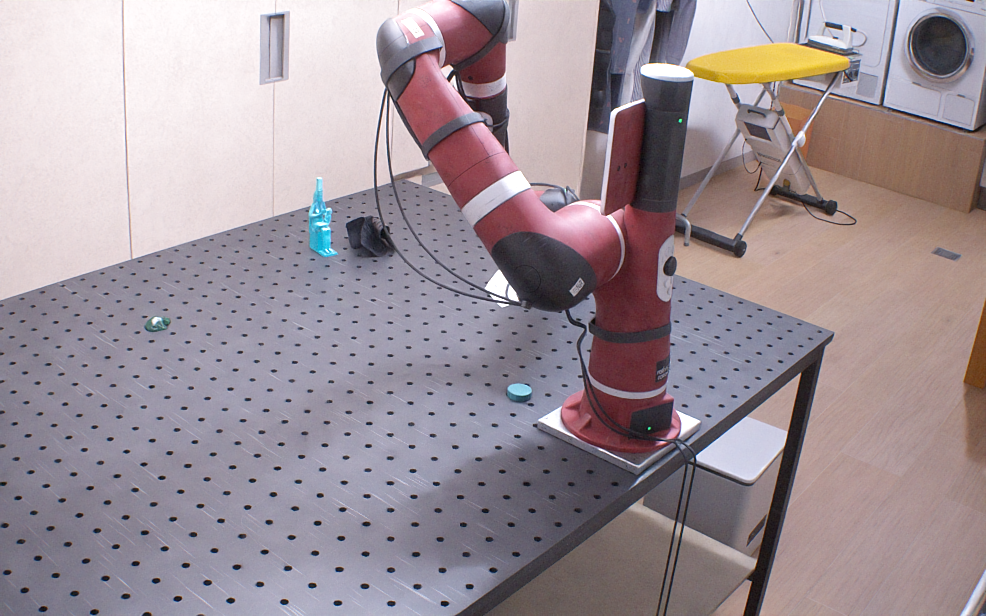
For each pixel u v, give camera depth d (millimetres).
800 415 2357
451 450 1765
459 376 1999
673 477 2828
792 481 2440
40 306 2134
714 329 2264
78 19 2188
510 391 1933
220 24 2497
